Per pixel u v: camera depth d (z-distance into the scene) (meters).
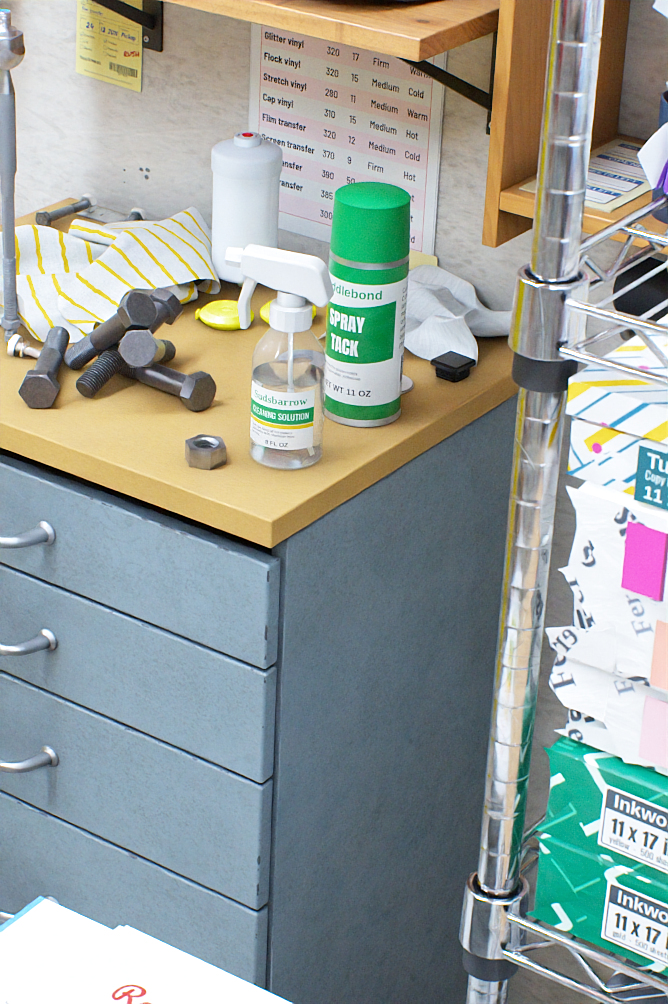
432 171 2.167
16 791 2.113
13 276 2.048
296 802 1.977
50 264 2.219
